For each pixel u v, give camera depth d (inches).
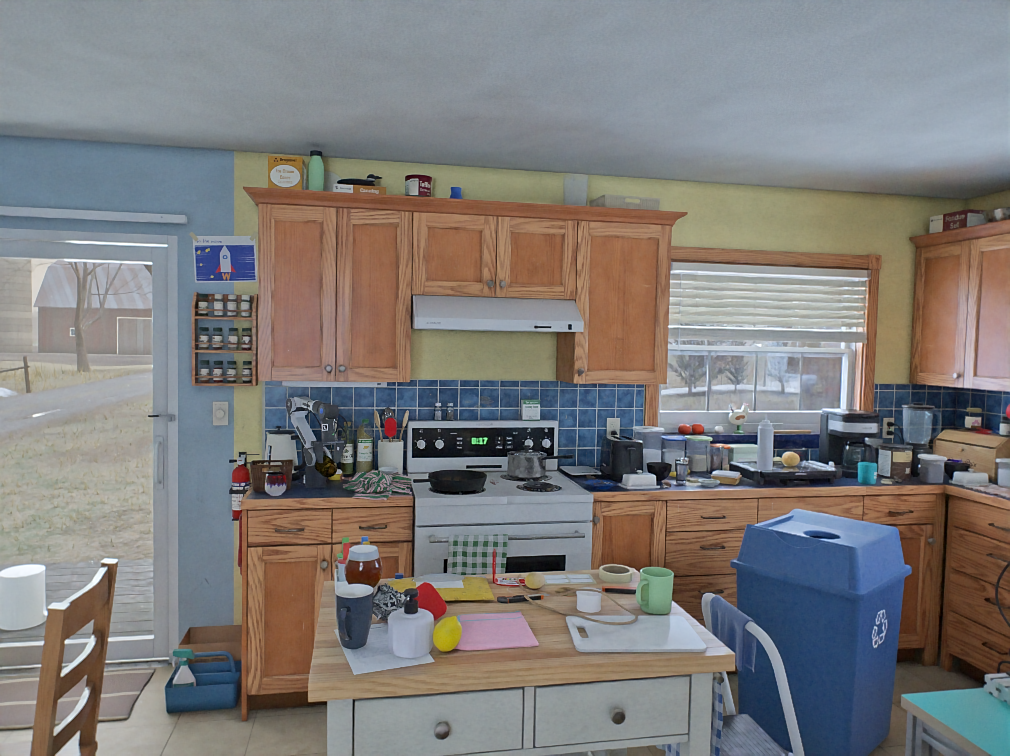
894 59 84.99
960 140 117.24
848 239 158.06
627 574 79.62
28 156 126.71
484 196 142.36
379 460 136.32
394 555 119.00
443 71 91.62
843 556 102.46
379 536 118.36
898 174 140.87
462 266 130.02
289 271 124.38
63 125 118.84
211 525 135.84
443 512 117.58
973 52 82.55
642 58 86.18
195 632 134.29
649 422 150.68
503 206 129.35
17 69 93.88
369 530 118.00
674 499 127.37
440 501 117.15
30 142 126.66
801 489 132.00
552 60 87.34
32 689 124.27
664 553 128.15
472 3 72.99
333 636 63.70
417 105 105.12
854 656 101.75
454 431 140.04
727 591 130.89
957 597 135.55
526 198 143.98
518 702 59.59
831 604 103.48
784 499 132.10
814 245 156.58
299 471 138.13
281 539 115.40
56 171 127.68
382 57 87.46
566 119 110.32
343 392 138.88
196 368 132.58
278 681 116.50
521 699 59.62
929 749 66.29
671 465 135.87
